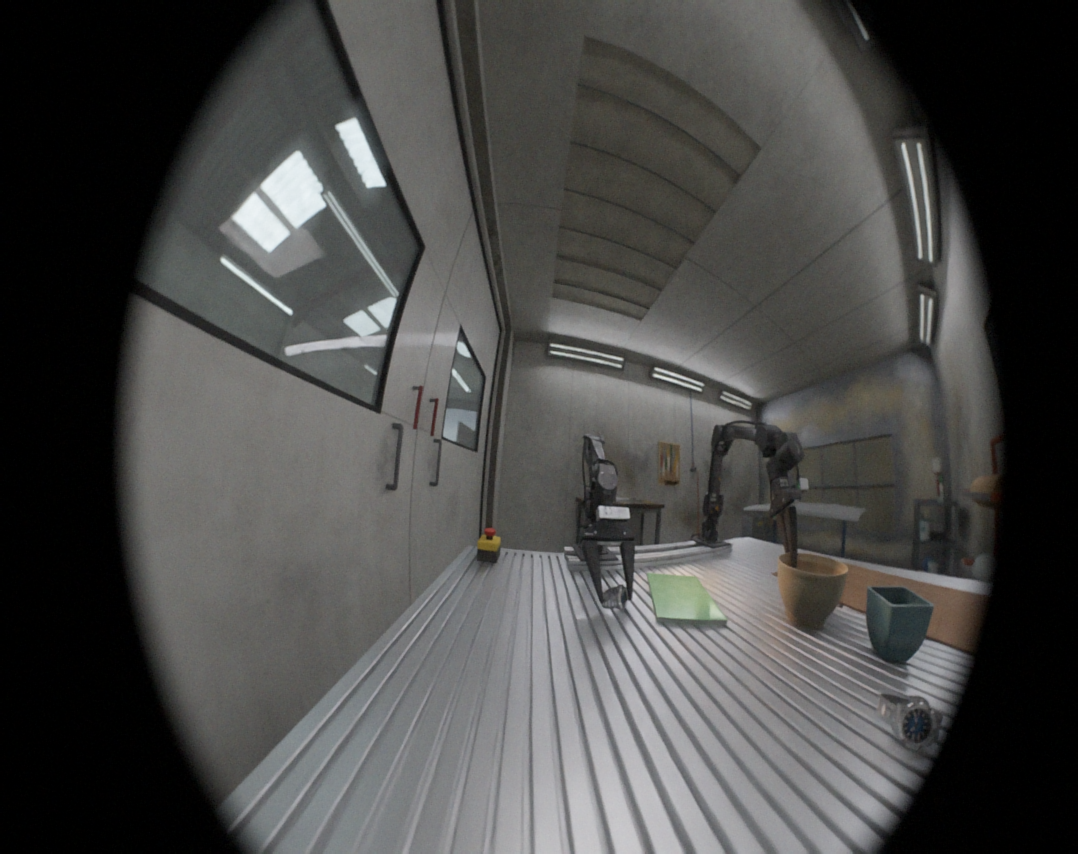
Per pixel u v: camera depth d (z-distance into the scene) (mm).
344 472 451
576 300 2097
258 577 144
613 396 3019
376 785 53
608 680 220
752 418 3536
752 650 205
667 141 666
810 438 2222
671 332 2282
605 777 104
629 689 202
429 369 970
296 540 262
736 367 2551
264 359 169
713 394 3370
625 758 119
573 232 1367
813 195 439
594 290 1930
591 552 456
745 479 3323
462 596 383
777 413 2987
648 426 3058
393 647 194
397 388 715
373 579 561
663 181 882
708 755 99
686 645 265
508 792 88
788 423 2716
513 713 165
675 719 148
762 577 421
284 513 235
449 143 607
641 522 2823
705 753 102
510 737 137
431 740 110
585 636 312
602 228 1302
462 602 354
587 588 507
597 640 311
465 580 439
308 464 314
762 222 800
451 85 416
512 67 426
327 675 266
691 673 209
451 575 458
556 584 497
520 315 2375
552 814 76
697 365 2811
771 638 209
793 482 2548
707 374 2974
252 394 151
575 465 2827
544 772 109
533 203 1151
